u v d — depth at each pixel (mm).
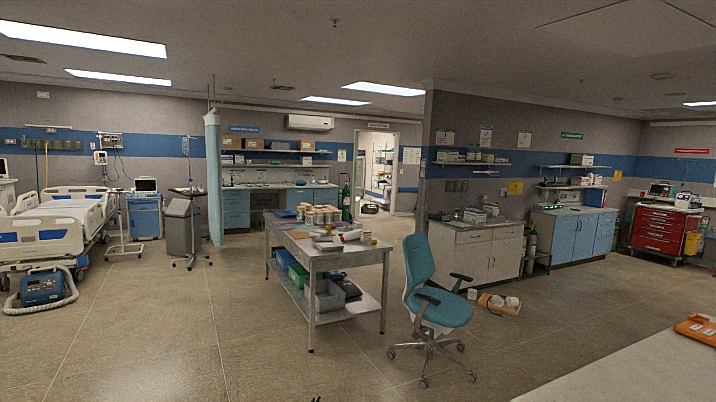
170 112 6078
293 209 6849
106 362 2685
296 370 2692
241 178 6832
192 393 2402
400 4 1960
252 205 7036
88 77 5099
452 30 2354
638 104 5318
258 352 2898
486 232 4177
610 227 5730
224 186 6295
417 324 2596
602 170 6127
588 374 1085
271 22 2357
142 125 5919
